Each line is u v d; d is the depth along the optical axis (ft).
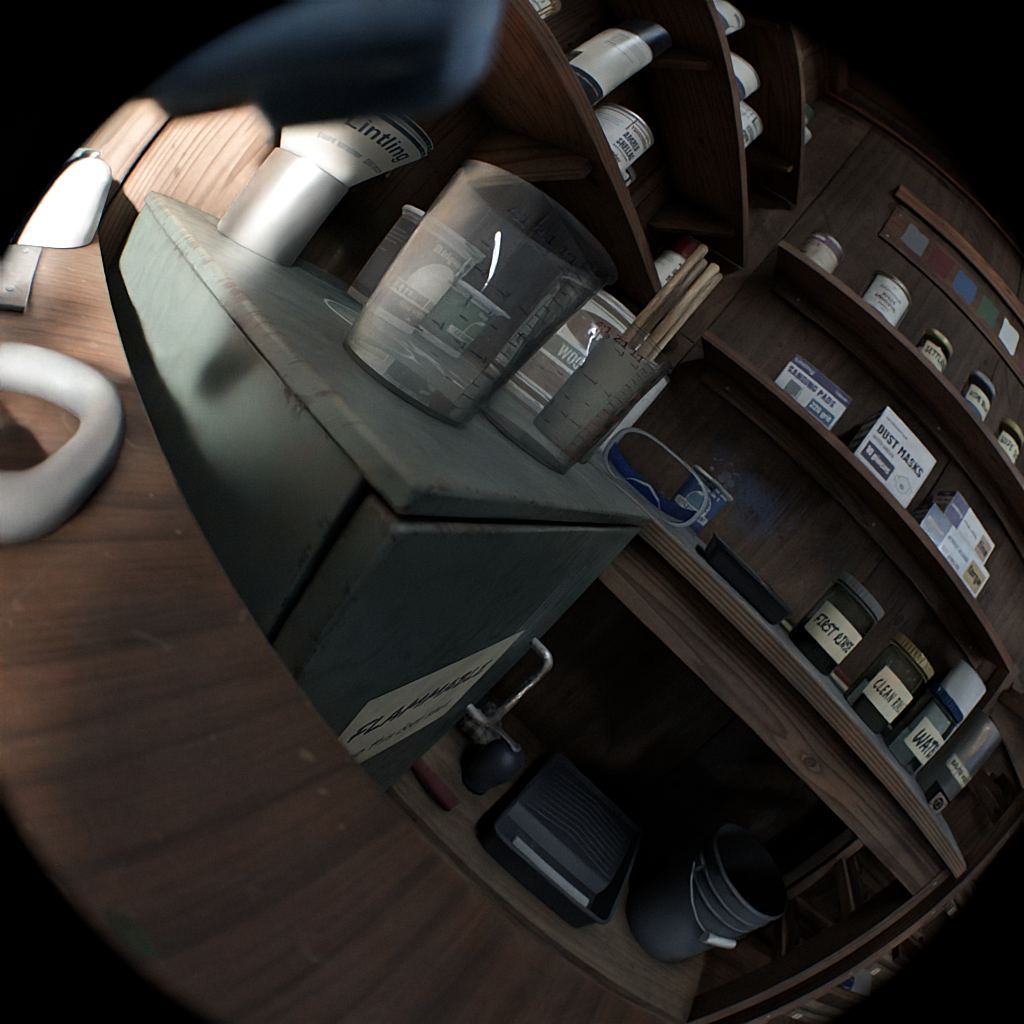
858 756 1.502
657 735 3.412
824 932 1.691
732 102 1.399
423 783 2.534
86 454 0.258
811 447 2.912
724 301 3.181
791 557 3.060
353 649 0.590
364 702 0.796
